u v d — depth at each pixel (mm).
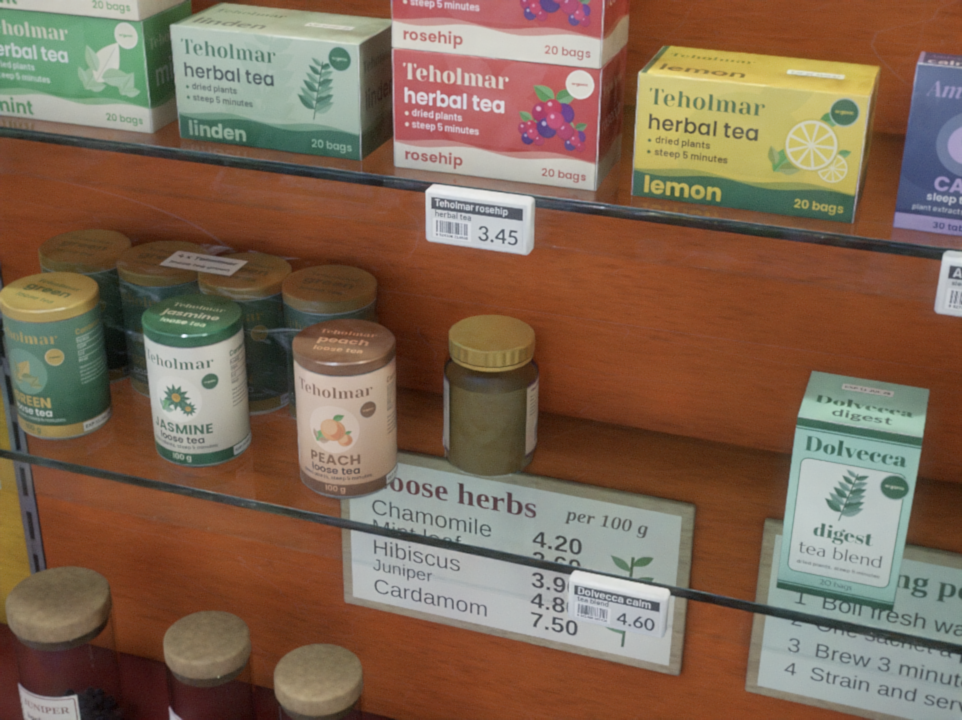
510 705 1303
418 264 1136
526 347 1027
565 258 1092
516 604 1241
